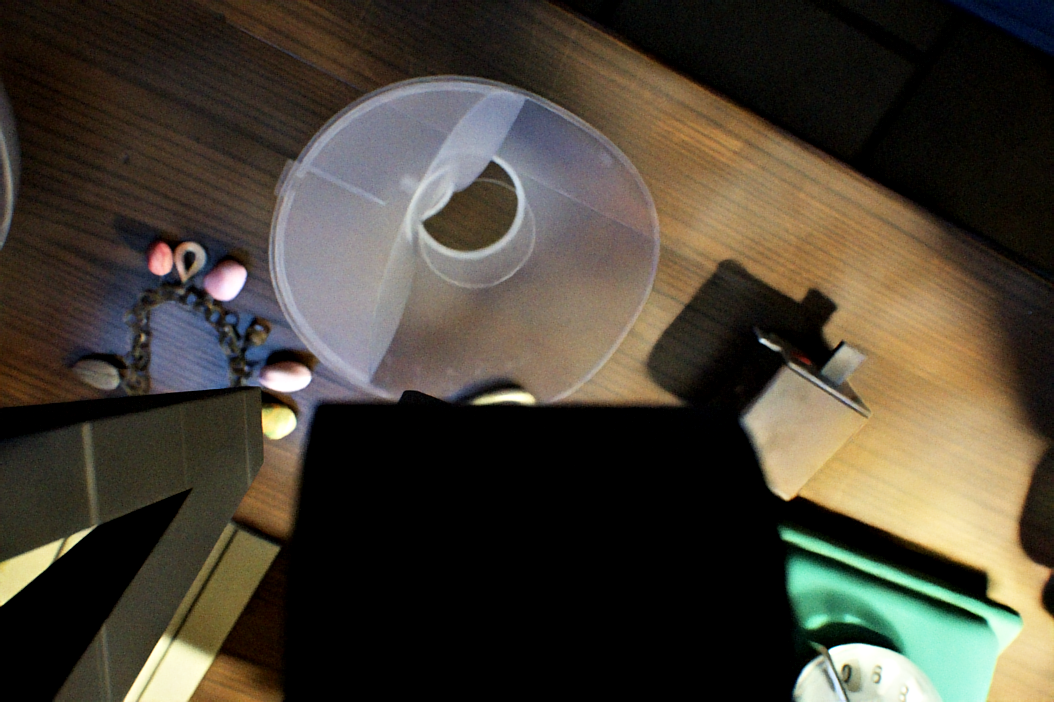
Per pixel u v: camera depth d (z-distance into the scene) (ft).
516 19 1.001
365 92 1.035
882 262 1.137
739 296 1.156
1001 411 1.238
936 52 3.399
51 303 1.149
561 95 1.039
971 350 1.195
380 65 1.021
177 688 1.444
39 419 0.242
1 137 1.053
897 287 1.153
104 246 1.115
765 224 1.112
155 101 1.037
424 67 1.023
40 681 0.239
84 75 1.023
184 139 1.057
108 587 0.267
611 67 1.025
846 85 3.436
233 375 1.199
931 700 1.247
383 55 1.016
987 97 3.463
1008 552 1.350
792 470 1.163
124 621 0.267
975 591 1.384
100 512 0.251
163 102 1.037
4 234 1.107
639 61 1.024
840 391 1.126
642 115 1.050
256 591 1.368
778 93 3.447
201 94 1.034
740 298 1.157
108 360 1.187
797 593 1.233
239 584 1.349
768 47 3.370
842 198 1.098
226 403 0.326
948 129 3.517
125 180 1.078
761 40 3.358
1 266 1.126
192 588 1.351
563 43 1.013
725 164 1.078
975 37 3.362
